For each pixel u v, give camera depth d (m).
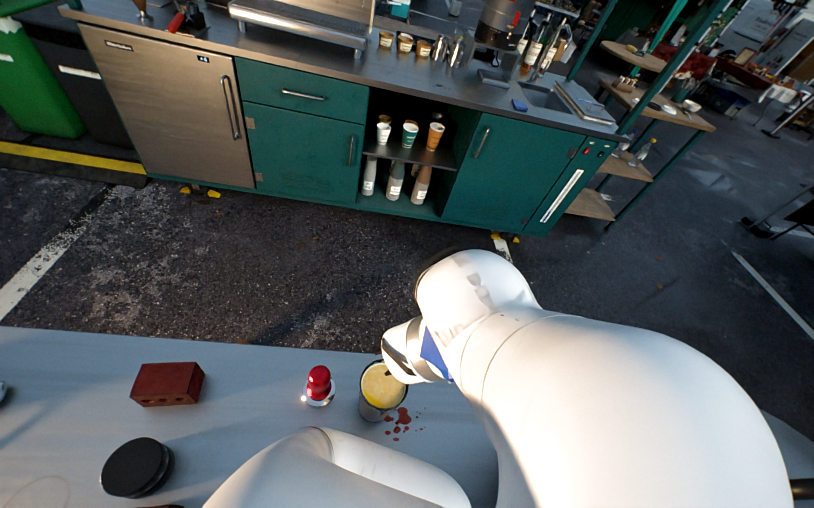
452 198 1.883
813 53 8.738
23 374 0.481
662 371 0.088
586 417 0.088
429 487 0.264
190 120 1.493
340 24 1.460
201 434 0.481
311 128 1.538
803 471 0.293
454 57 1.694
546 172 1.756
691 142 2.095
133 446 0.416
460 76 1.654
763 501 0.075
